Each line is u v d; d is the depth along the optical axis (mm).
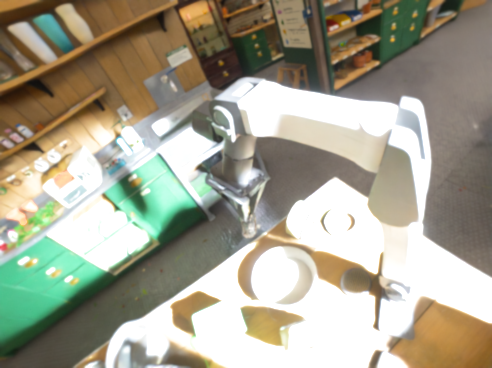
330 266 560
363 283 489
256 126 288
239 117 291
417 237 273
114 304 1704
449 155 1609
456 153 1596
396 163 180
